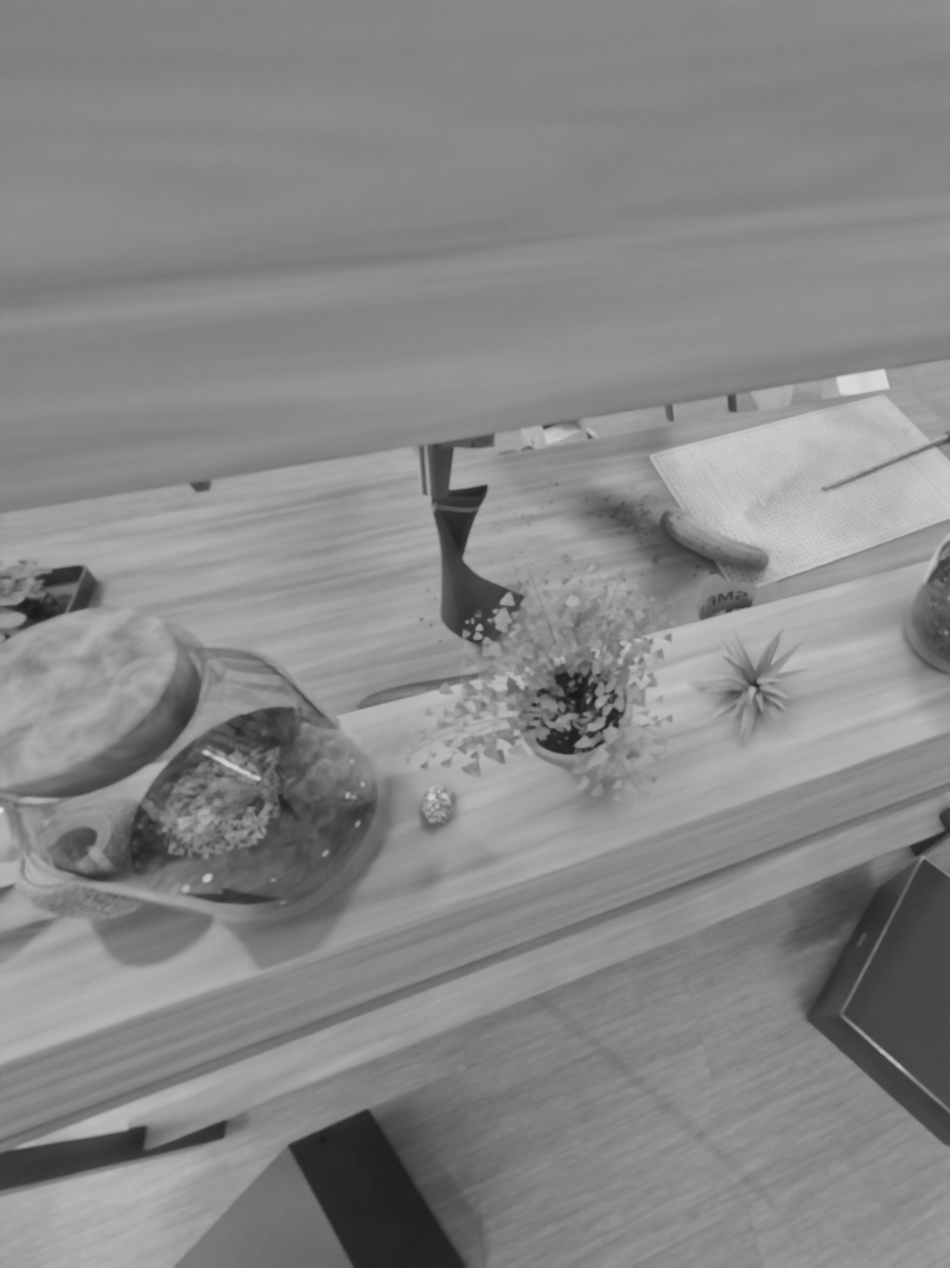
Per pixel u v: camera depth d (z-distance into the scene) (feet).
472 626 2.399
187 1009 1.255
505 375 0.539
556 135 0.416
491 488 3.081
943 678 1.766
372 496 2.993
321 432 0.522
